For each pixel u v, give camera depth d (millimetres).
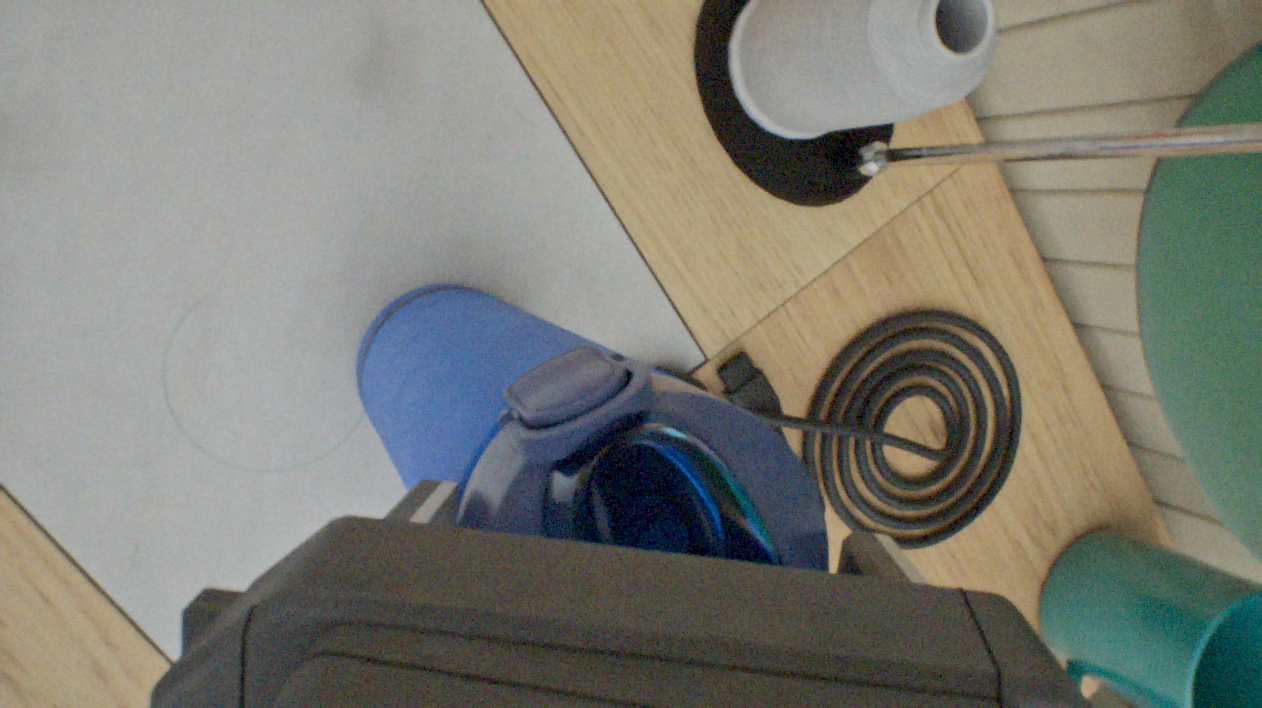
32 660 374
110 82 353
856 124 386
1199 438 438
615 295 431
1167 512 596
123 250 363
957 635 121
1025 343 512
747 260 450
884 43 334
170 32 357
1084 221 494
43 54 345
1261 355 375
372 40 381
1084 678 564
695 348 448
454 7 390
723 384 450
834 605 125
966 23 344
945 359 489
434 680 103
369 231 392
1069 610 520
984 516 521
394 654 107
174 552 385
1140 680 480
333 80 379
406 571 120
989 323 502
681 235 438
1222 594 463
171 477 381
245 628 113
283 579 117
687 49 425
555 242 419
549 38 404
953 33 353
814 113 389
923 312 482
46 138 349
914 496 503
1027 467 526
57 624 375
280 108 374
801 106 390
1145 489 558
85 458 369
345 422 400
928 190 478
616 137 421
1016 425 512
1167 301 399
